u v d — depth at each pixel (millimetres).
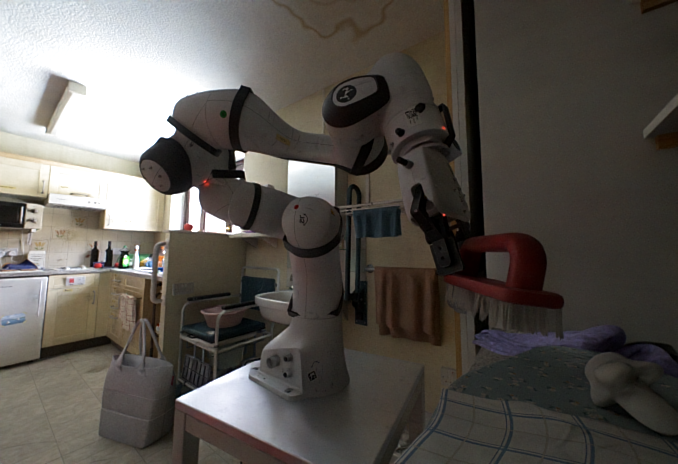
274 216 579
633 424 213
